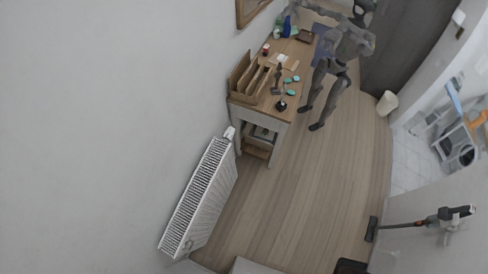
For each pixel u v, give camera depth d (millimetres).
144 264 638
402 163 1548
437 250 511
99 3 160
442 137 1335
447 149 1326
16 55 68
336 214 1401
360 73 2109
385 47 1283
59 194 217
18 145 115
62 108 190
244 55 822
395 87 1595
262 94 902
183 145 681
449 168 1451
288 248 1314
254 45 969
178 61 452
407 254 774
